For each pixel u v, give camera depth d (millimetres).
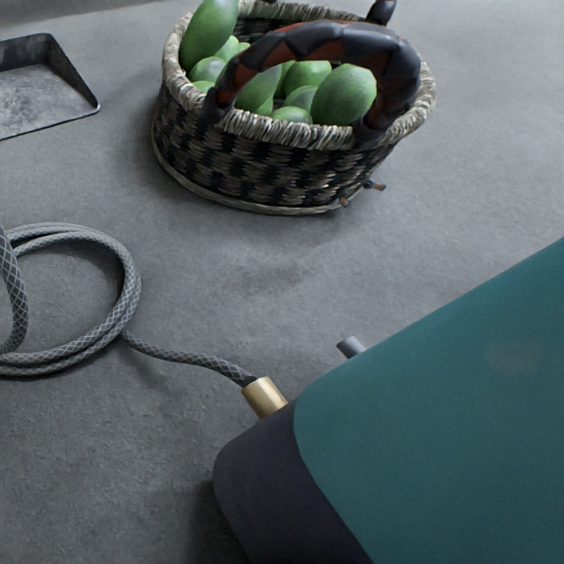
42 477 317
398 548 131
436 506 114
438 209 508
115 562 282
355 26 301
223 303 421
